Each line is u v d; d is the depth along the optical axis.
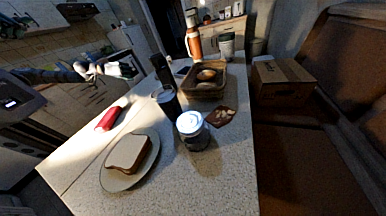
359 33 0.429
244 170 0.228
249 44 2.080
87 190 0.277
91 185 0.284
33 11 1.298
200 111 0.400
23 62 1.408
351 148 0.448
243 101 0.385
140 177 0.256
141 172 0.267
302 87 0.526
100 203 0.246
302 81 0.513
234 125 0.318
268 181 0.407
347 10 0.485
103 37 2.241
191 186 0.229
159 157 0.299
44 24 1.377
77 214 0.240
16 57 1.361
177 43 4.680
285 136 0.515
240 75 0.524
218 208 0.193
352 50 0.448
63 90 1.392
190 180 0.238
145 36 2.589
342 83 0.474
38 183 1.170
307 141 0.475
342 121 0.502
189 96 0.430
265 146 0.503
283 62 0.675
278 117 0.601
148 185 0.251
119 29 2.050
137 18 2.365
